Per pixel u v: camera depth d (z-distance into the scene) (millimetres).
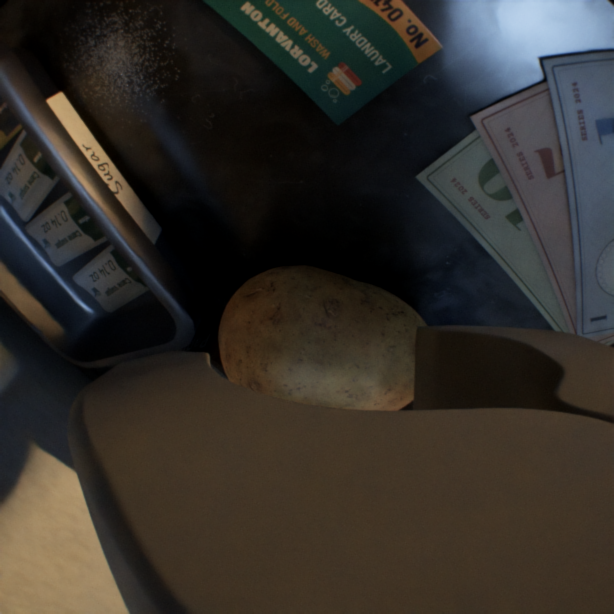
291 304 185
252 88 169
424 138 170
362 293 197
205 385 62
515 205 181
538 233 186
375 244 213
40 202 226
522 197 176
